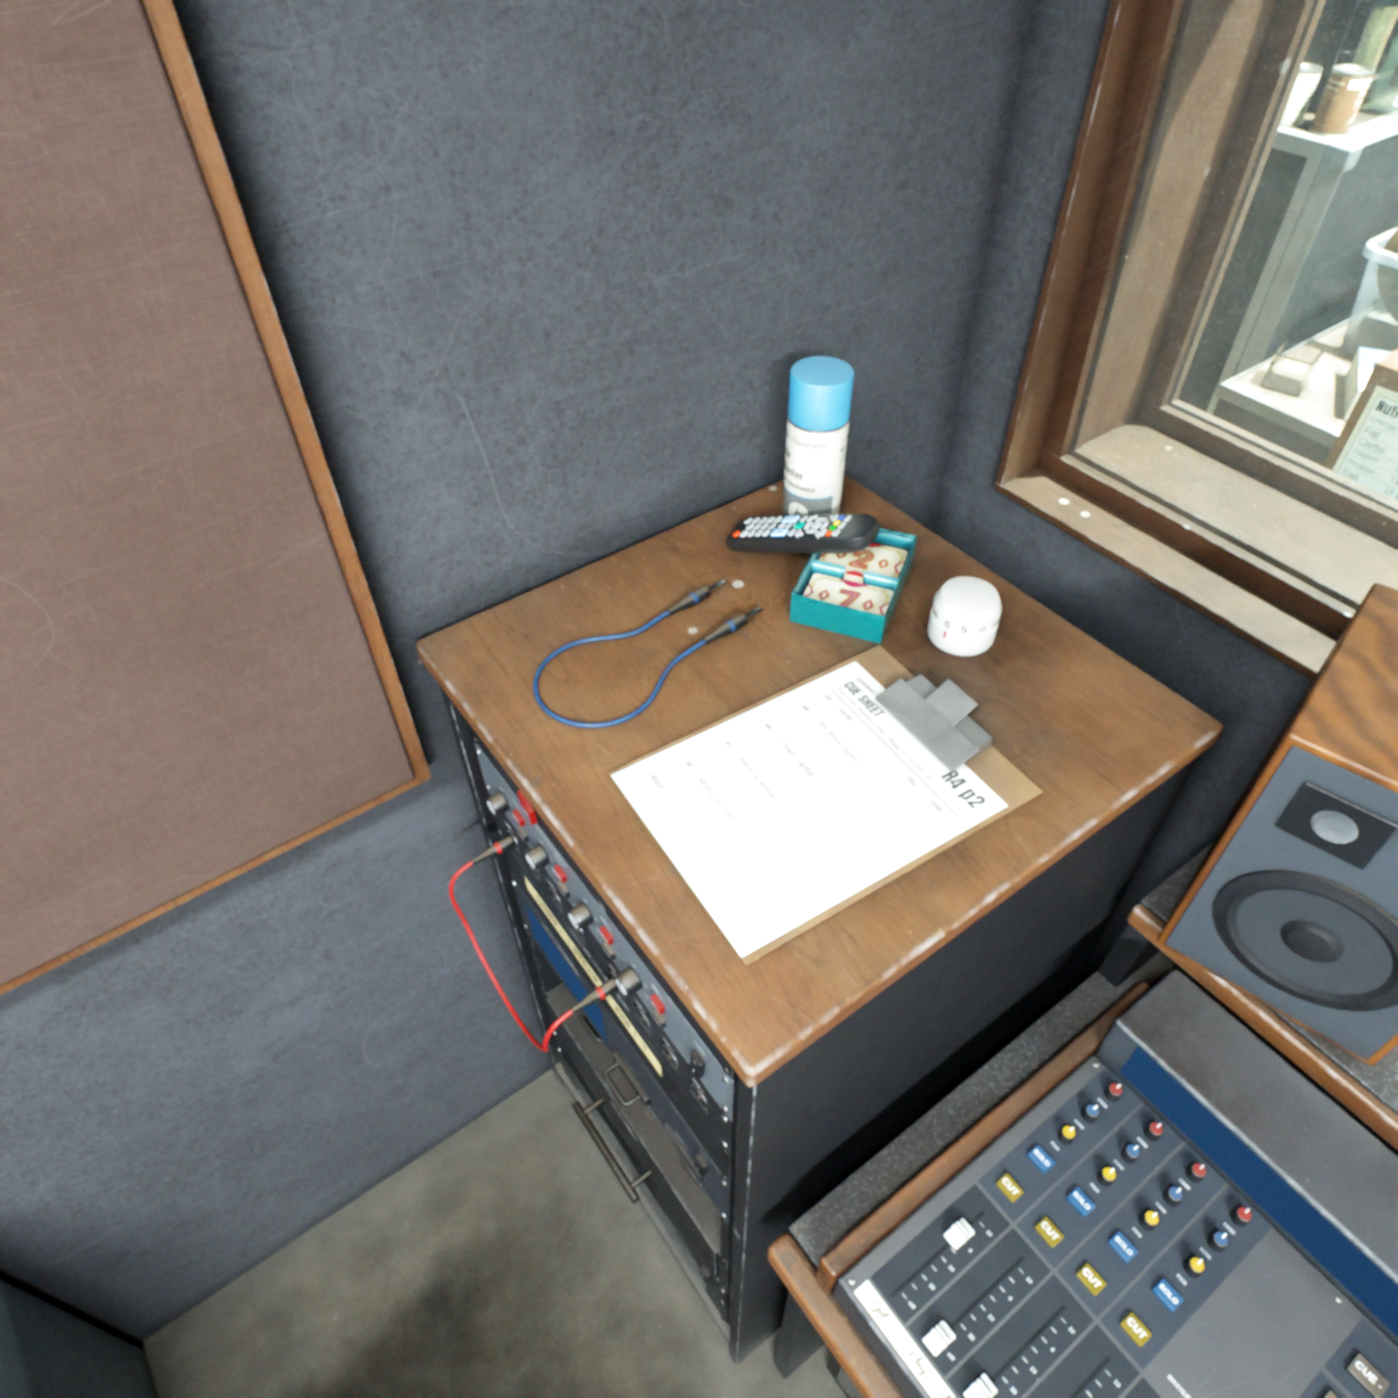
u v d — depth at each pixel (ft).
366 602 3.008
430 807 3.980
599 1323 5.112
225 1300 5.218
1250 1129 2.952
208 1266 5.045
